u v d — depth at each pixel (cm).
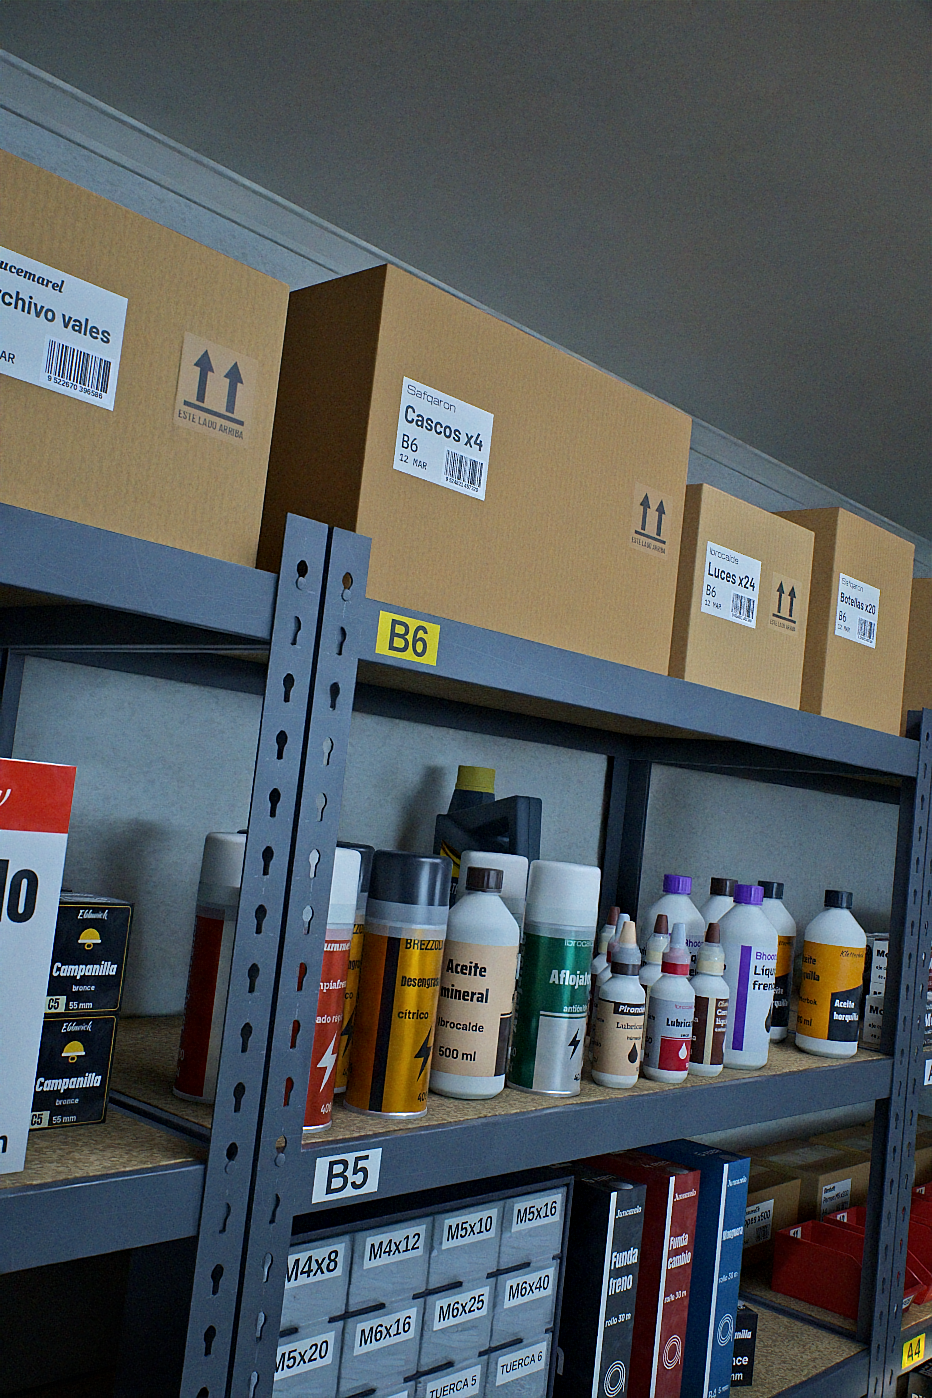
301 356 103.1
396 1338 103.1
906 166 121.0
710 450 208.7
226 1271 85.3
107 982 91.0
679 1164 133.3
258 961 86.6
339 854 96.2
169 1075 107.7
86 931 89.7
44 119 123.9
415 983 102.4
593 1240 121.0
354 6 105.7
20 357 76.0
